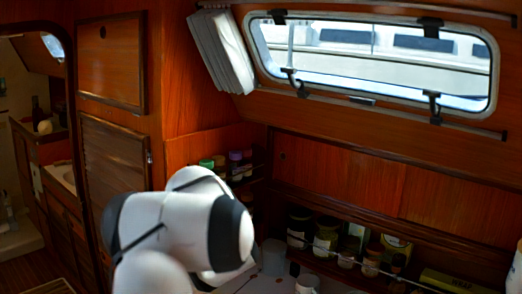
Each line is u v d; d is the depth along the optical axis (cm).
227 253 45.7
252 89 104.6
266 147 132.0
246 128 124.9
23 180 281.3
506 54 55.8
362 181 113.3
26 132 235.3
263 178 127.4
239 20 93.9
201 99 111.5
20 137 252.2
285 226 157.3
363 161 111.8
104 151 128.7
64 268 247.6
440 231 99.5
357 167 113.5
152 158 108.7
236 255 46.3
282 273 129.5
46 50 212.8
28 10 116.6
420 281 116.3
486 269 114.4
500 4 50.4
